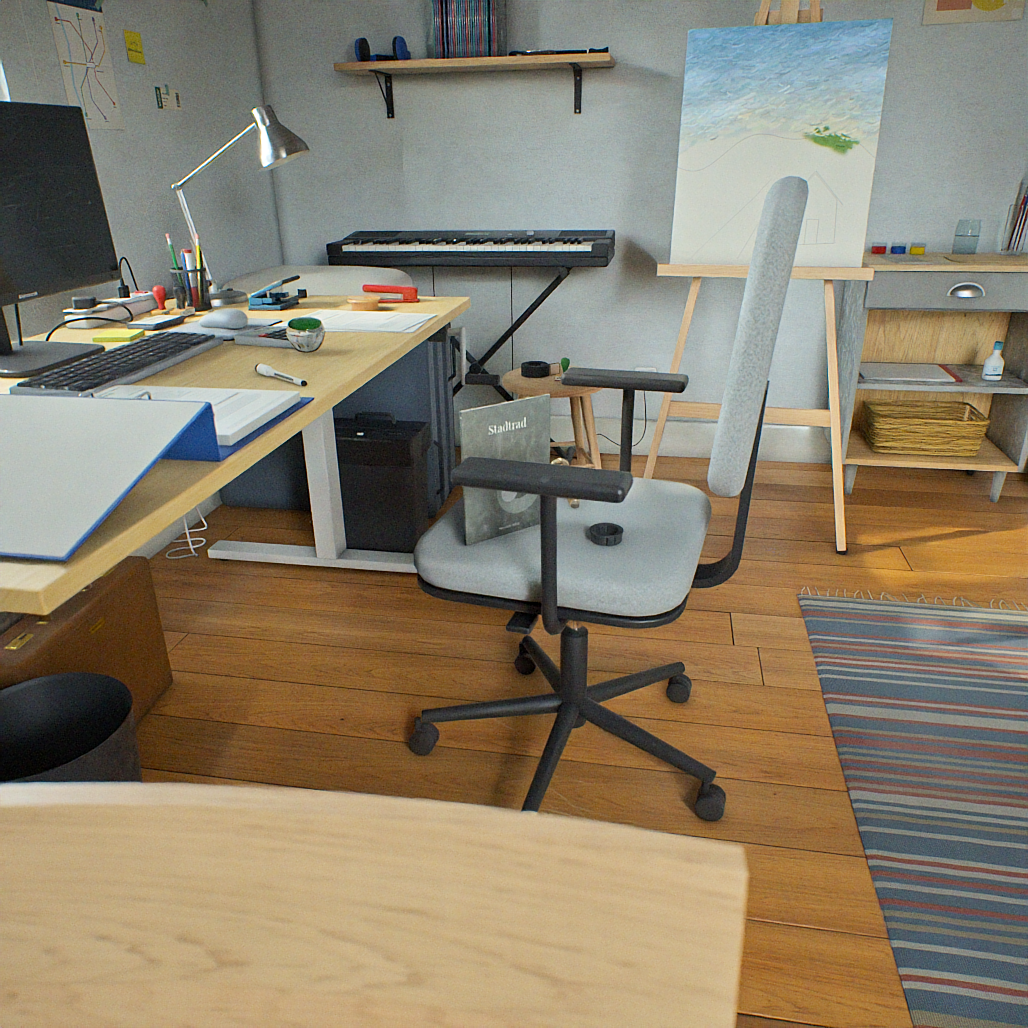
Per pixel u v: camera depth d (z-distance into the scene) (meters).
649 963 0.323
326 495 2.255
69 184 1.546
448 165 2.955
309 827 0.334
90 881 0.349
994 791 1.501
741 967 1.190
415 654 1.953
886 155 2.696
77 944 0.357
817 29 2.112
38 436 0.919
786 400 3.062
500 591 1.262
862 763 1.574
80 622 1.514
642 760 1.600
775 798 1.501
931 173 2.693
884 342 2.897
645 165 2.838
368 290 2.058
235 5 2.755
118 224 2.243
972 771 1.550
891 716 1.704
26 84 1.900
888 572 2.301
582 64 2.650
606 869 0.316
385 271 2.577
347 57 2.877
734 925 0.309
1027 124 2.593
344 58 2.880
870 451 2.813
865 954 1.206
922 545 2.454
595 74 2.758
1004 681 1.810
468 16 2.612
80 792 0.345
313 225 3.128
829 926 1.251
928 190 2.713
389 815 0.330
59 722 1.387
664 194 2.863
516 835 0.320
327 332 1.731
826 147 2.159
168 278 2.480
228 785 1.552
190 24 2.512
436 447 2.632
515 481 1.092
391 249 2.769
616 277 3.001
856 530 2.557
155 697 1.779
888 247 2.801
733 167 2.231
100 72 2.137
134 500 0.884
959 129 2.631
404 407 2.529
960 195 2.702
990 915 1.258
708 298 2.971
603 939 0.325
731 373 1.068
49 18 1.956
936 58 2.569
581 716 1.565
